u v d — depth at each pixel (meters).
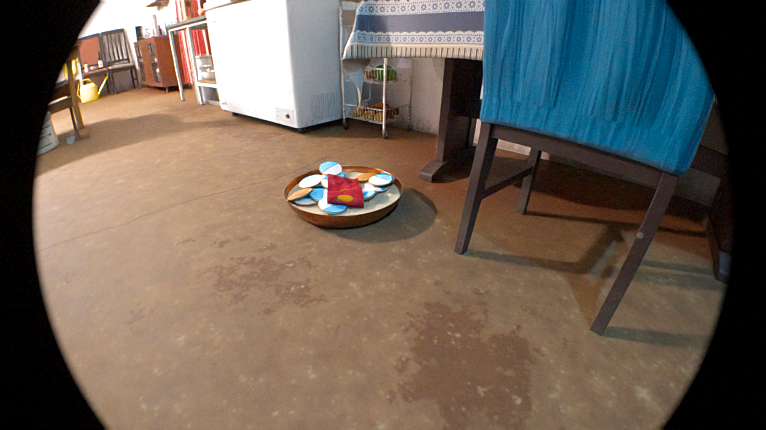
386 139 2.016
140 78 5.148
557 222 1.112
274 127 2.258
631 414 0.490
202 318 0.694
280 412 0.515
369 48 1.167
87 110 3.385
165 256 0.892
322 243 0.973
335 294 0.779
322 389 0.559
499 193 1.320
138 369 0.560
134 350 0.598
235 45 2.112
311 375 0.583
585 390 0.547
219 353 0.614
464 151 1.622
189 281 0.802
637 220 1.133
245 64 2.115
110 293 0.740
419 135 2.115
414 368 0.602
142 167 1.549
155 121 2.535
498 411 0.522
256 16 1.844
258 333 0.666
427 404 0.537
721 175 0.885
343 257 0.912
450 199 1.261
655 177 0.526
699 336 0.623
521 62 0.637
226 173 1.471
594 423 0.487
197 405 0.512
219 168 1.529
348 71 1.194
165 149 1.817
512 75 0.662
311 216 1.004
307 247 0.953
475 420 0.509
